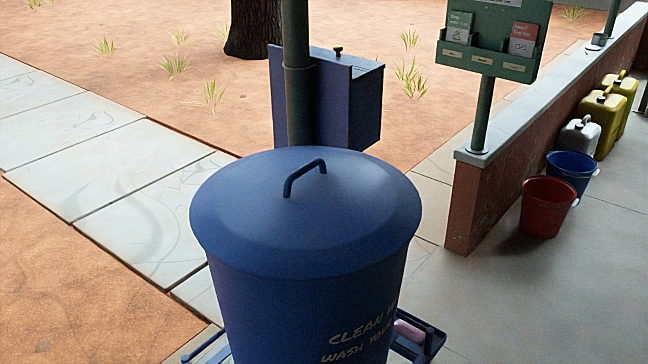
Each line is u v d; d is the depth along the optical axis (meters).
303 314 0.811
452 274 2.574
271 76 1.365
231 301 0.864
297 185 0.897
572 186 2.769
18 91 4.626
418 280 2.539
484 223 2.733
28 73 5.009
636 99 4.388
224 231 0.818
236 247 0.791
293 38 1.180
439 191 3.210
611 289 2.478
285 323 0.828
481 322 2.309
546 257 2.678
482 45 2.179
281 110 1.396
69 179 3.356
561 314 2.346
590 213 3.003
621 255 2.688
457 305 2.397
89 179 3.354
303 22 1.168
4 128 3.994
